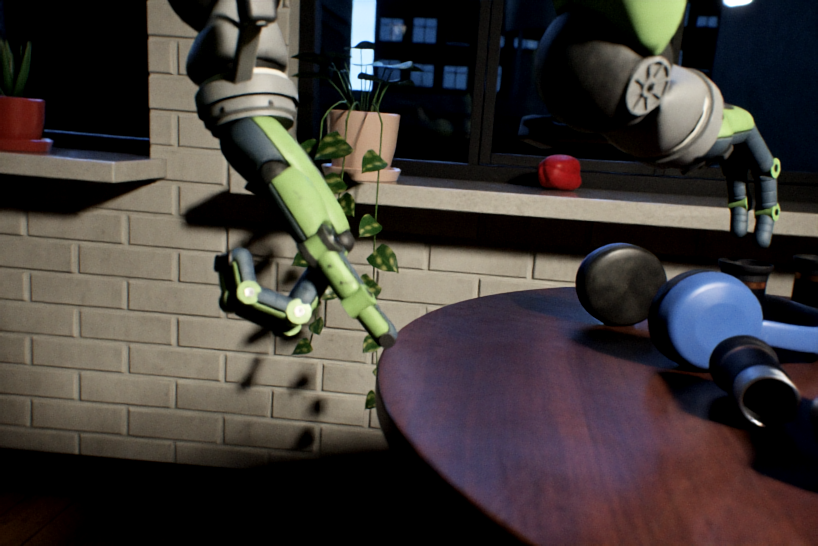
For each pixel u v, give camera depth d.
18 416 1.784
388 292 1.635
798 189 1.584
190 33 1.585
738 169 0.624
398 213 1.602
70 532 1.640
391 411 0.431
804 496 0.365
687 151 0.480
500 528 0.317
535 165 1.635
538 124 0.528
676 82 0.442
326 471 1.724
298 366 1.689
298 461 1.727
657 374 0.536
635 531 0.319
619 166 1.616
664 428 0.435
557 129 0.531
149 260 1.683
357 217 1.615
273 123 0.478
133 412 1.750
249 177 0.487
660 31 0.399
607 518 0.327
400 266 1.623
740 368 0.453
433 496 0.363
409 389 0.469
